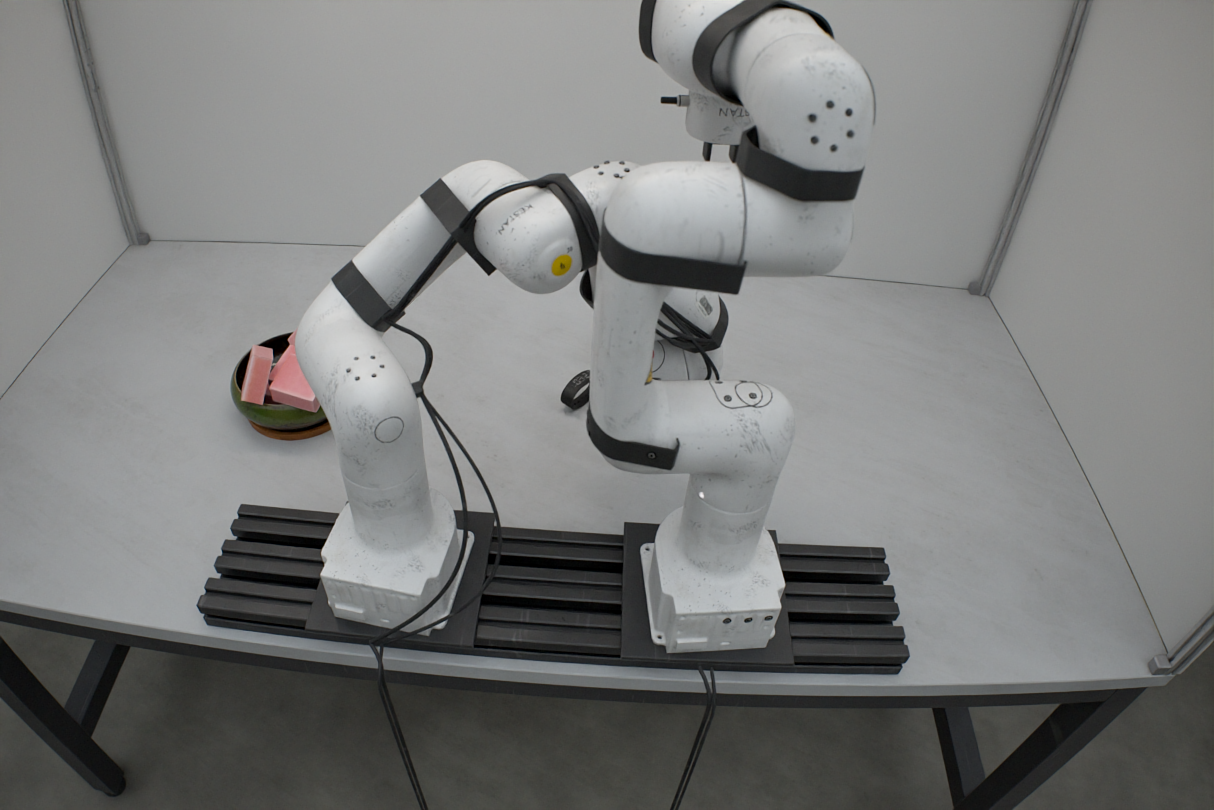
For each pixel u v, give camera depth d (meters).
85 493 0.948
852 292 1.387
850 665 0.809
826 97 0.459
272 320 1.246
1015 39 1.107
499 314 1.282
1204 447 0.807
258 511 0.898
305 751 1.435
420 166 1.317
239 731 1.451
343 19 1.149
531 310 1.294
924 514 0.996
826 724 1.534
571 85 1.214
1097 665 0.822
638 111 1.238
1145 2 0.902
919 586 0.909
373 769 1.420
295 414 1.004
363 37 1.168
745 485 0.676
